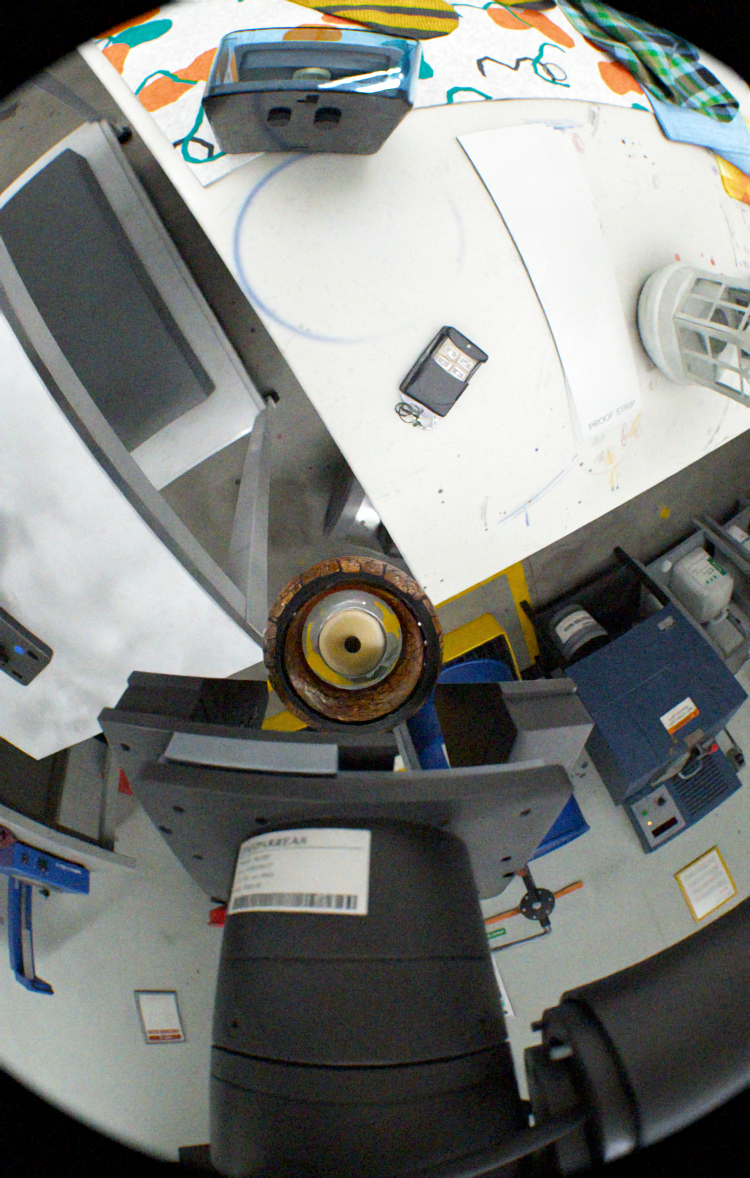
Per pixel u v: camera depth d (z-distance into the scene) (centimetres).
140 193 40.0
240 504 48.2
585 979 94.4
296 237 16.2
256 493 48.7
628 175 13.8
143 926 111.9
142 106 6.0
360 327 20.9
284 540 130.0
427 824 7.6
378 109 7.4
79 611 24.1
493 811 7.6
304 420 106.0
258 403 81.4
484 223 17.2
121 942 94.5
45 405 14.9
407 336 21.9
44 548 20.2
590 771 165.8
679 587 177.8
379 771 8.5
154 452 79.7
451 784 7.6
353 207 15.5
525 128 11.7
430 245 18.0
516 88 8.9
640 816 127.0
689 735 106.0
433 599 37.3
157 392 63.4
